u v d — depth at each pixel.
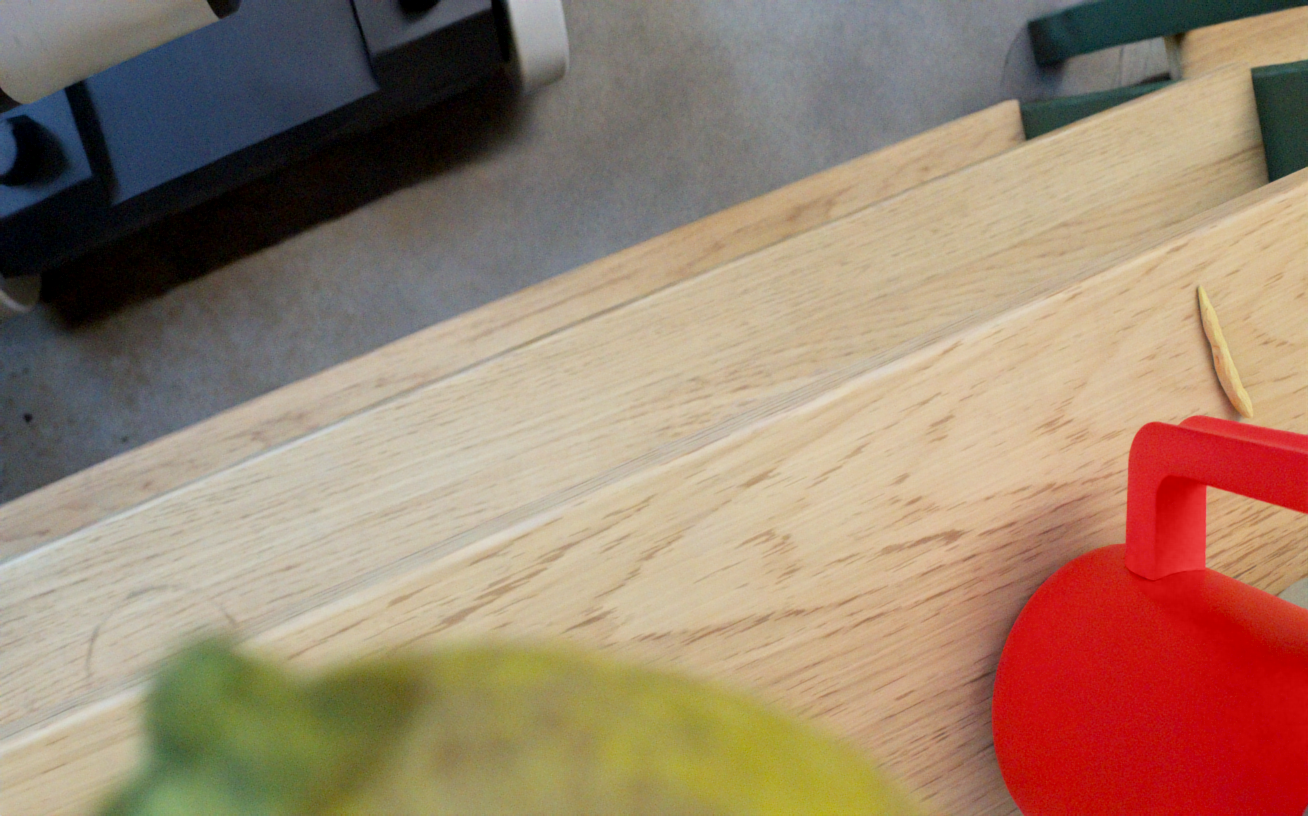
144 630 0.653
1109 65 1.236
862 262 0.722
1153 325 0.375
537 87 0.992
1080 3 1.146
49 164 0.823
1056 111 1.030
